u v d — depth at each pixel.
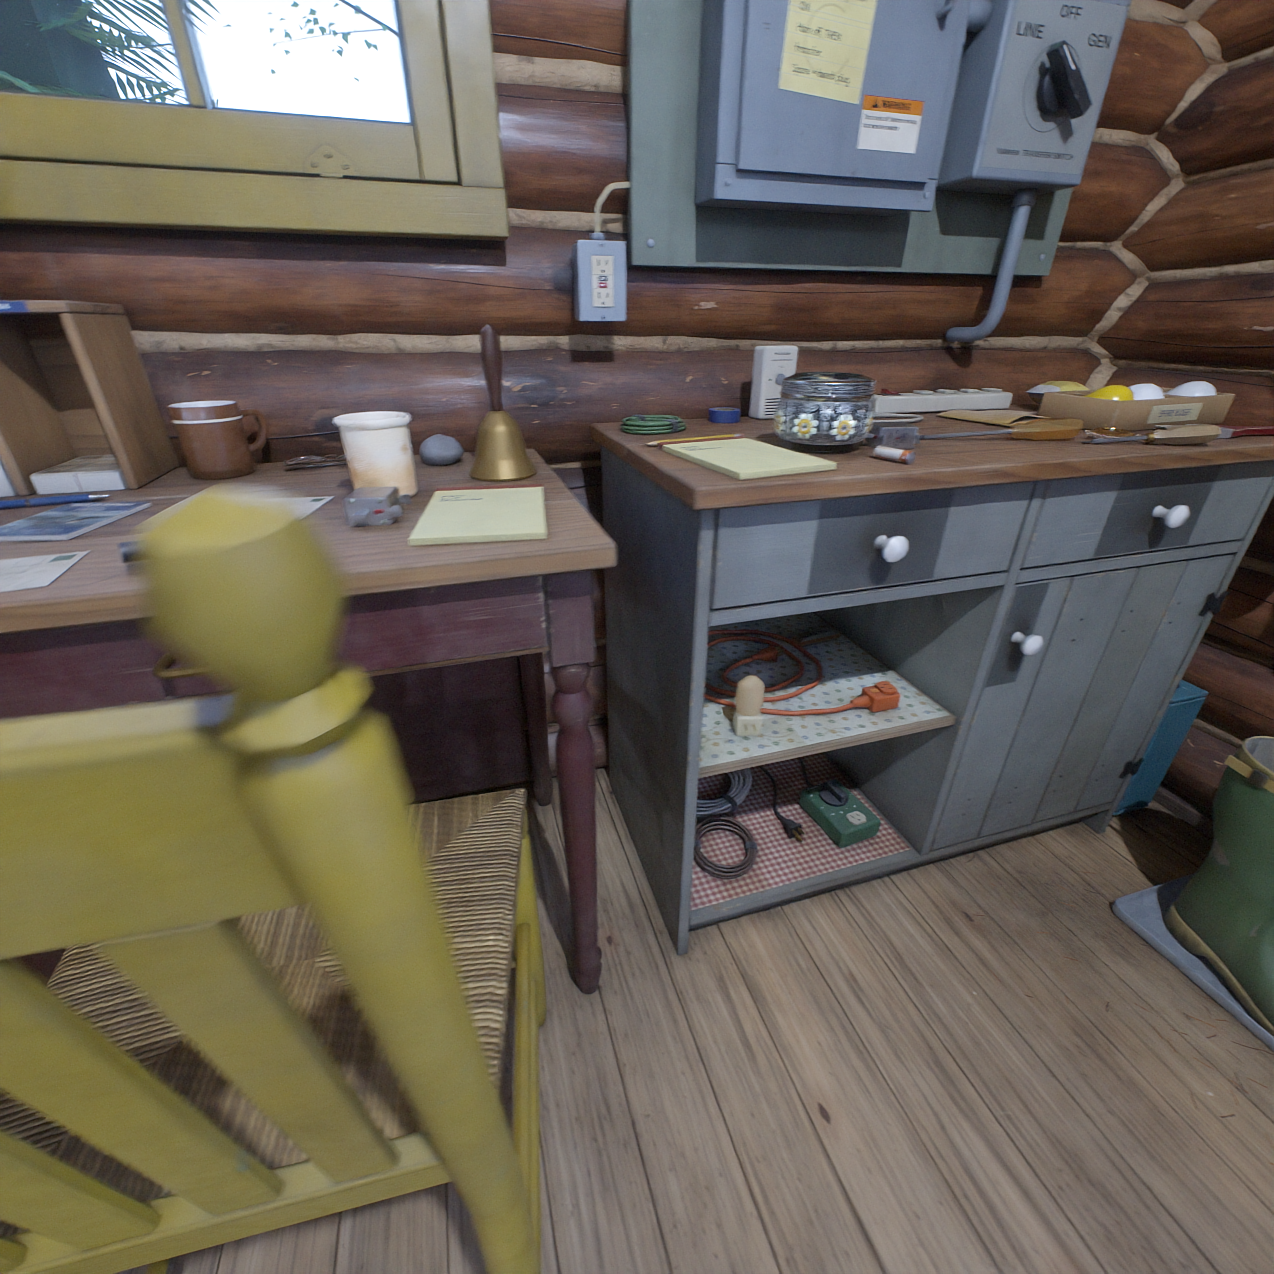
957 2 0.809
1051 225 1.102
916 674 1.032
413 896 0.176
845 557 0.735
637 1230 0.703
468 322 0.945
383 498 0.617
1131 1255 0.683
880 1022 0.912
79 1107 0.216
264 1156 0.403
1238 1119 0.800
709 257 0.959
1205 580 0.967
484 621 0.592
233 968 0.187
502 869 0.616
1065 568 0.858
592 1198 0.729
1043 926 1.058
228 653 0.110
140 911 0.164
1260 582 1.111
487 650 0.607
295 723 0.128
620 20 0.825
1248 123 1.025
